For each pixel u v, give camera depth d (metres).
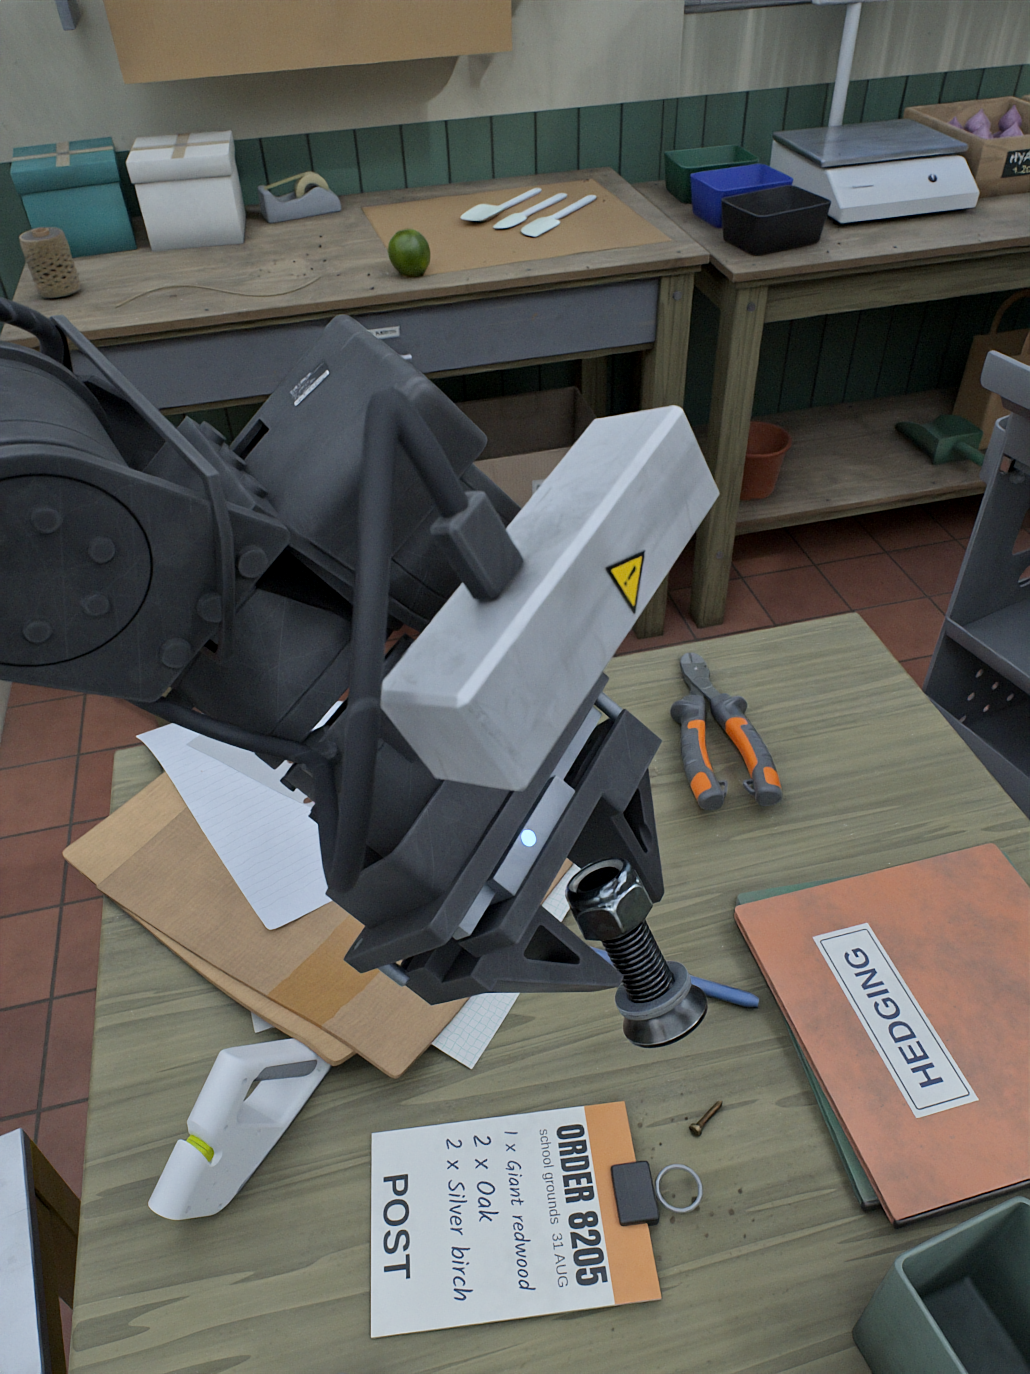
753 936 0.665
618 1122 0.585
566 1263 0.532
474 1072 0.618
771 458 2.271
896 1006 0.623
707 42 2.088
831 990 0.633
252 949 0.677
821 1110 0.592
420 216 1.982
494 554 0.188
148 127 1.949
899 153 1.983
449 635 0.189
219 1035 0.642
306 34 1.774
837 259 1.845
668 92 2.133
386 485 0.171
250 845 0.745
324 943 0.679
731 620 2.411
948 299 2.620
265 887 0.716
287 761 0.808
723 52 2.108
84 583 0.228
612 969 0.317
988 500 1.104
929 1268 0.474
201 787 0.787
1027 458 1.032
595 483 0.206
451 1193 0.562
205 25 1.731
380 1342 0.512
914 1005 0.624
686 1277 0.529
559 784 0.303
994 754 1.212
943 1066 0.594
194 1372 0.505
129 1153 0.588
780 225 1.839
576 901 0.311
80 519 0.220
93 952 1.773
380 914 0.306
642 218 1.929
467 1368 0.502
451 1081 0.614
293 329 1.717
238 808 0.773
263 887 0.716
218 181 1.823
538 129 2.119
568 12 1.993
